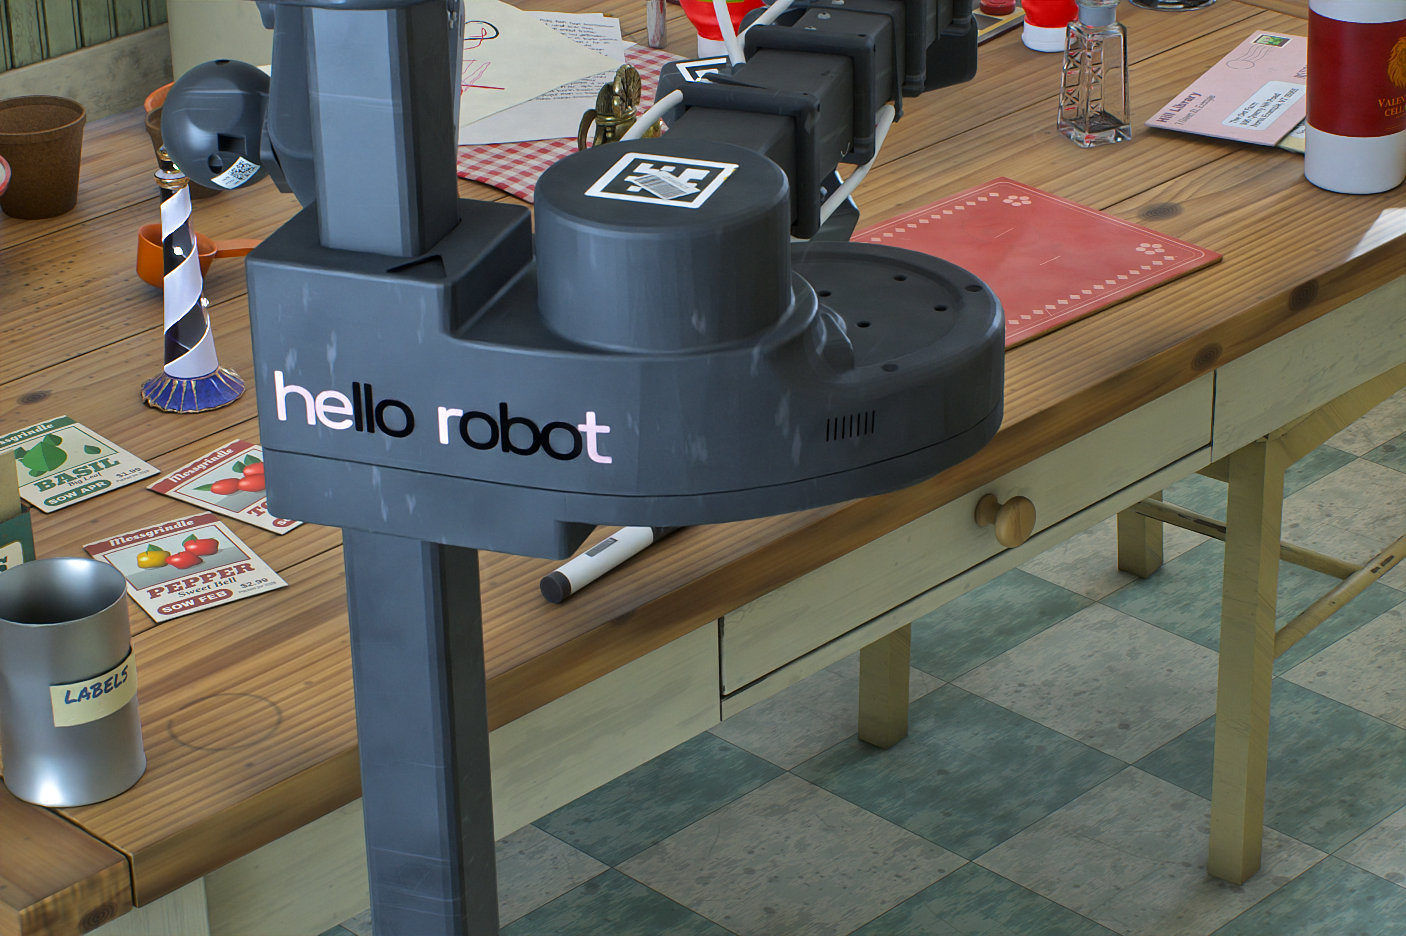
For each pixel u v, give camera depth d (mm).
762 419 1134
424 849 1252
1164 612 3555
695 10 2829
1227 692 3033
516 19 2899
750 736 3351
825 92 1407
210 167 1296
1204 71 2807
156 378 2293
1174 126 2670
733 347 1123
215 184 1302
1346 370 2596
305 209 1187
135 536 2106
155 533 2109
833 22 1481
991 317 1194
